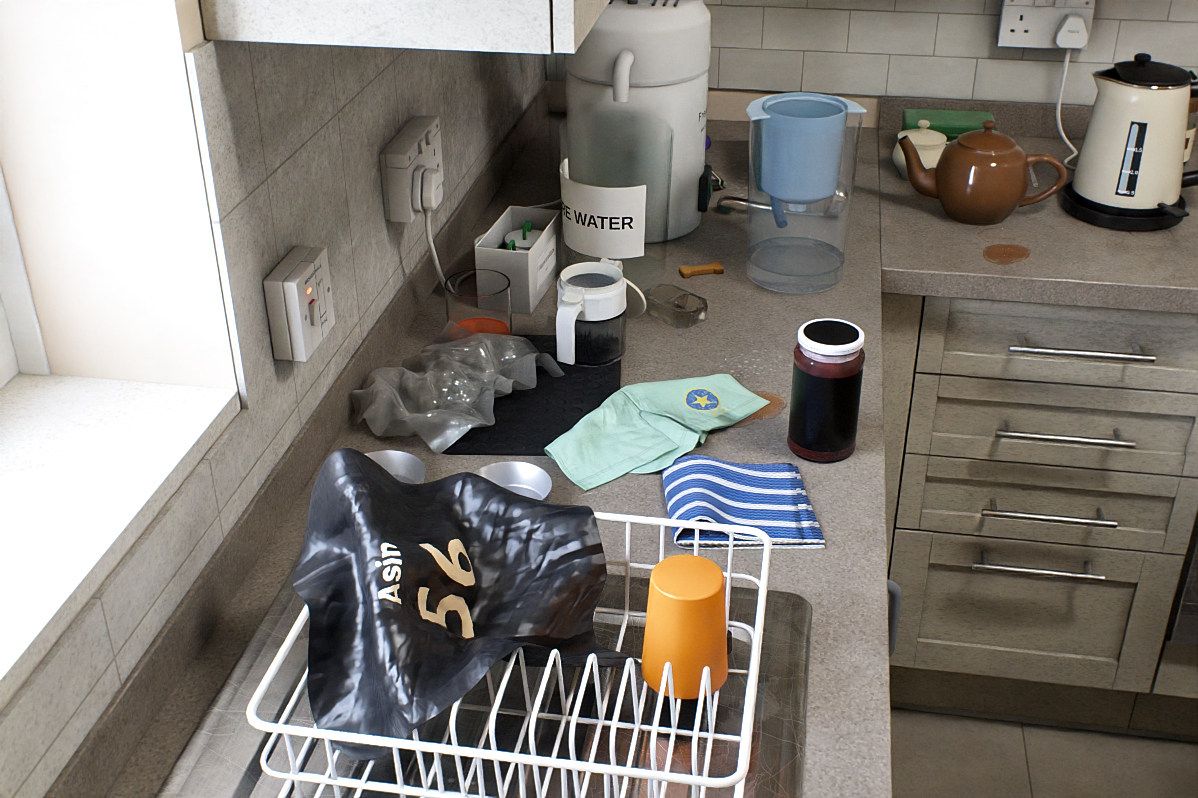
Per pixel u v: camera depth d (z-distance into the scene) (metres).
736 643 1.211
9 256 1.231
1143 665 2.212
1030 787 2.261
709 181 2.006
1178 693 2.227
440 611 1.097
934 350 1.996
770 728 1.109
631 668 1.059
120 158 1.166
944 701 2.404
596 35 1.836
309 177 1.380
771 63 2.401
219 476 1.223
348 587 1.096
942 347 1.991
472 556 1.157
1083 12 2.235
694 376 1.632
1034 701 2.369
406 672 1.013
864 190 2.163
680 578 1.090
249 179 1.235
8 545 1.054
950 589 2.213
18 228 1.220
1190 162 2.265
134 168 1.168
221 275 1.207
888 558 2.194
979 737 2.363
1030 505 2.108
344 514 1.098
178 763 1.076
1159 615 2.158
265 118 1.260
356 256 1.541
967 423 2.056
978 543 2.150
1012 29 2.286
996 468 2.077
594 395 1.585
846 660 1.184
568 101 1.942
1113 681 2.239
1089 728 2.375
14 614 0.980
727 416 1.543
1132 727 2.360
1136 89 1.940
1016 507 2.114
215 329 1.237
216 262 1.202
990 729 2.380
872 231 2.017
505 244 1.844
